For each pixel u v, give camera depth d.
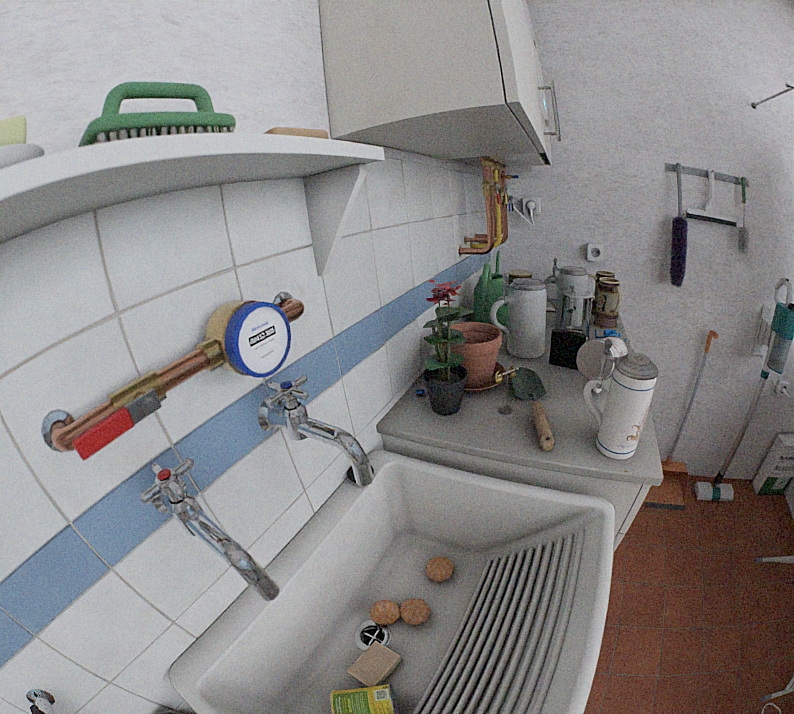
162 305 0.276
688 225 0.923
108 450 0.227
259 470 0.415
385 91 0.385
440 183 0.847
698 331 1.056
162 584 0.262
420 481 0.624
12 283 0.130
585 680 0.212
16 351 0.140
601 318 0.995
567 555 0.429
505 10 0.270
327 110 0.437
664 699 0.407
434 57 0.332
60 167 0.092
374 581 0.611
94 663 0.139
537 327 0.838
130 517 0.241
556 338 0.794
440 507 0.631
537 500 0.509
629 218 1.049
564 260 1.262
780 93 0.307
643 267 1.098
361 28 0.344
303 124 0.402
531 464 0.542
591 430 0.575
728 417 1.078
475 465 0.620
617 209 1.060
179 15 0.177
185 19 0.186
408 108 0.385
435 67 0.340
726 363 1.018
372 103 0.402
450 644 0.434
